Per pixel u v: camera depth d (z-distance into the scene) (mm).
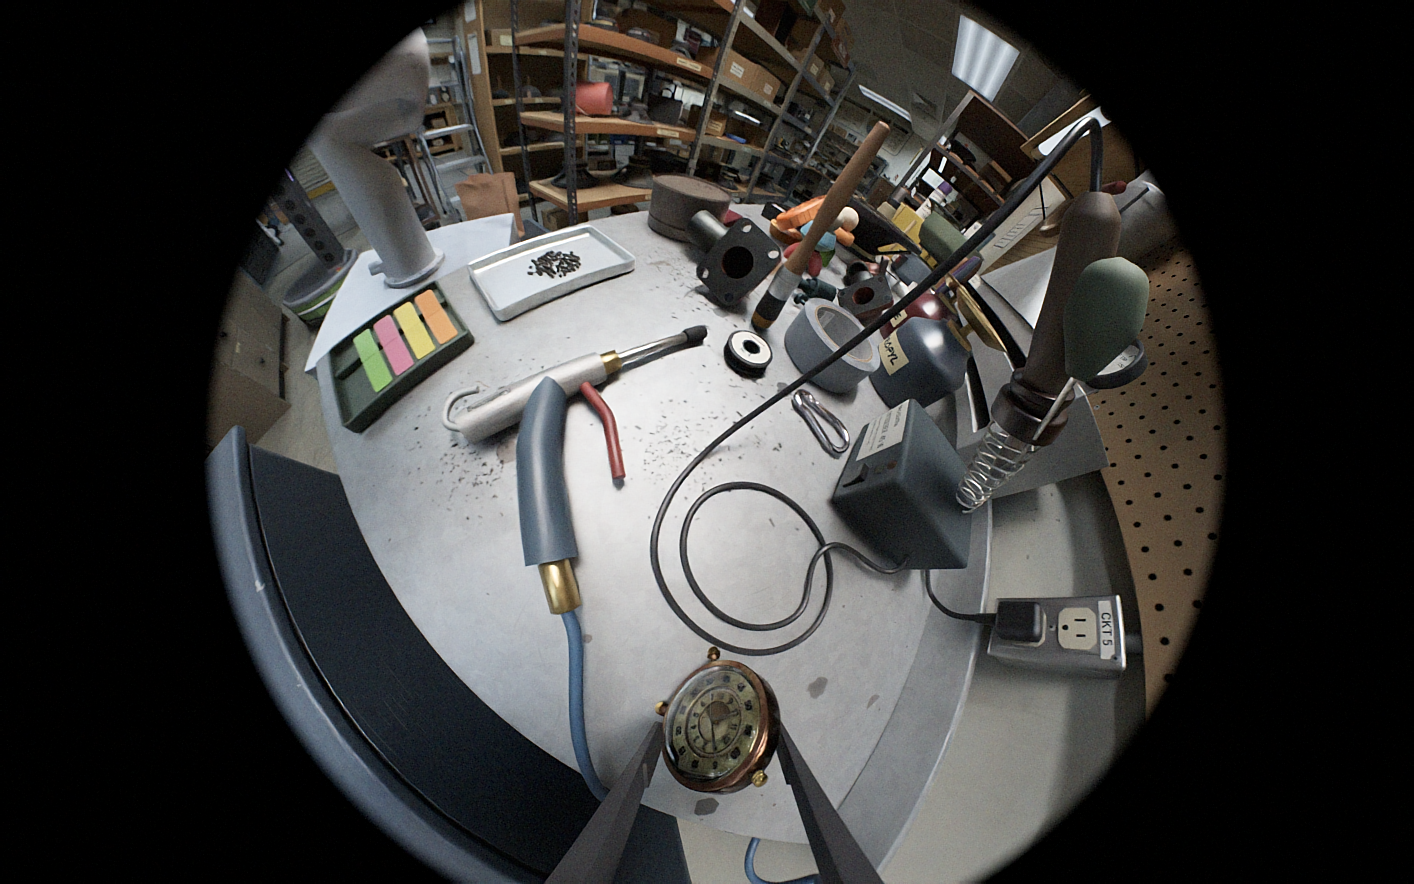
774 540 175
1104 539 88
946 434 257
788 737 70
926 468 154
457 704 91
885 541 183
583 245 229
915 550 164
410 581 85
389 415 108
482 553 111
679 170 1316
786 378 244
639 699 108
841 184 118
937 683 132
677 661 124
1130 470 76
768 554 170
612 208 1308
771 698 87
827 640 156
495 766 71
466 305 160
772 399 160
